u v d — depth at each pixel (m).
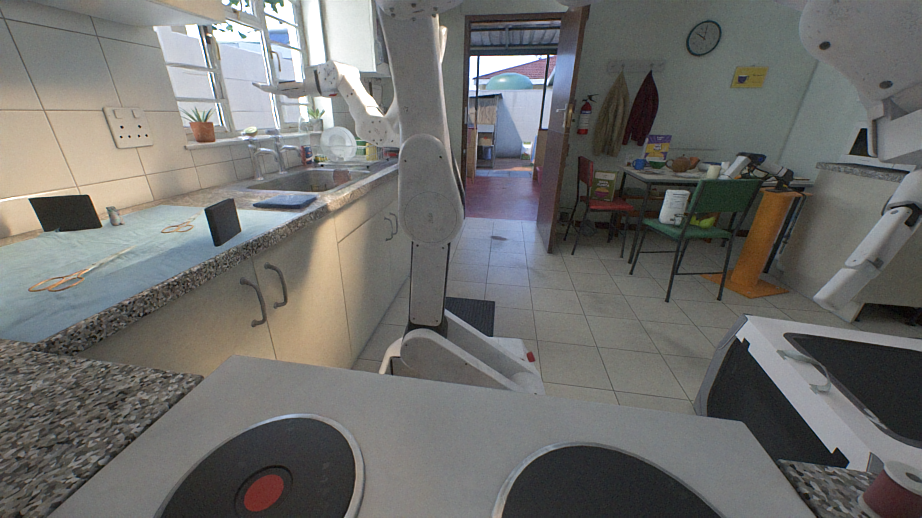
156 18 0.983
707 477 0.293
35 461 0.304
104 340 0.552
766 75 3.064
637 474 0.287
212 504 0.262
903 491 0.250
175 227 0.911
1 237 0.821
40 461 0.304
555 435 0.330
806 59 2.974
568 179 3.703
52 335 0.473
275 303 0.973
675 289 2.516
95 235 0.847
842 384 0.915
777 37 2.948
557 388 1.598
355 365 1.731
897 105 0.287
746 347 1.188
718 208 2.133
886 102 0.291
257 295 0.849
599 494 0.272
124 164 1.075
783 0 0.300
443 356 0.971
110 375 0.403
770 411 1.042
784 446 0.970
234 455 0.300
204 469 0.288
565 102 2.729
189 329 0.705
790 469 0.303
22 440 0.323
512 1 3.161
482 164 8.613
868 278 0.235
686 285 2.576
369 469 0.297
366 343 1.894
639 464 0.295
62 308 0.536
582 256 3.084
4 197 0.821
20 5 0.824
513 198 5.171
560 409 0.359
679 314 2.201
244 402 0.364
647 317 2.165
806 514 0.267
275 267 0.923
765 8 2.888
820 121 2.901
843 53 0.277
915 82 0.258
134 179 1.107
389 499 0.274
